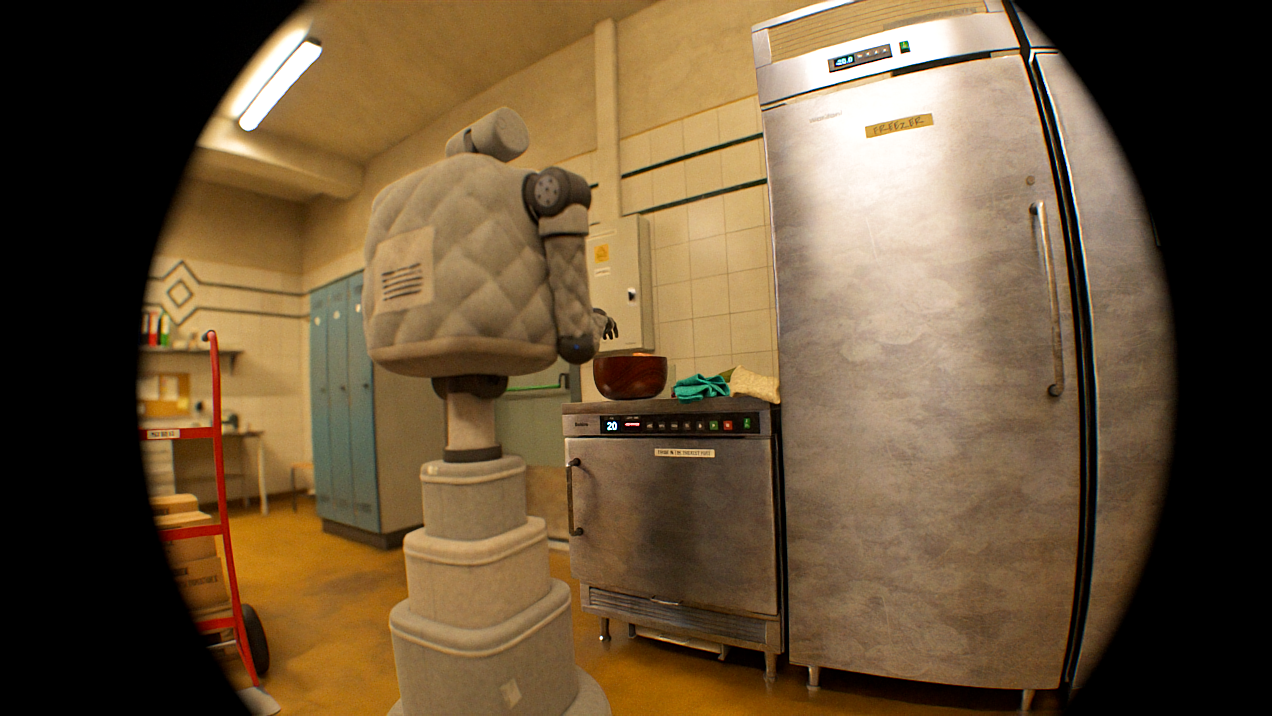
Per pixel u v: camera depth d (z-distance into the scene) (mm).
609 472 1494
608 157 2492
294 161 3340
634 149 2475
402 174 3571
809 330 1189
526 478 3004
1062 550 907
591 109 2630
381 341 905
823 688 1270
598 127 2527
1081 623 891
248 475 3937
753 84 2154
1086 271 886
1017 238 956
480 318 821
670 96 2376
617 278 2364
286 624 1673
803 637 1192
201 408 3545
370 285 914
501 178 867
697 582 1345
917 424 1066
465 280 811
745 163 2172
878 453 1109
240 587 1998
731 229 2209
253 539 2848
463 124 3200
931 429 1051
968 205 1004
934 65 1104
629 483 1457
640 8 2445
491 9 2352
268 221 4166
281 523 3318
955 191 1017
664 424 1387
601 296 2413
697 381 1341
